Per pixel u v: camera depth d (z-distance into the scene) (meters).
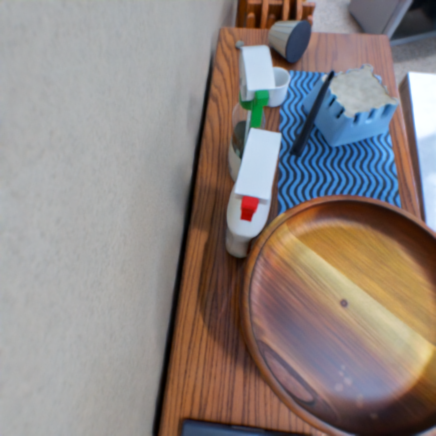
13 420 0.120
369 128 0.512
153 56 0.260
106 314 0.209
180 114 0.402
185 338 0.419
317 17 1.849
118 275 0.226
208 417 0.381
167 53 0.305
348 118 0.470
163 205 0.354
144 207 0.278
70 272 0.155
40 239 0.128
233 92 0.591
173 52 0.330
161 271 0.376
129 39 0.203
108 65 0.176
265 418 0.378
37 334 0.131
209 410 0.384
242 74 0.329
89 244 0.174
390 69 0.603
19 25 0.104
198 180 0.516
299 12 0.725
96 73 0.163
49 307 0.139
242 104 0.346
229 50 0.638
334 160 0.522
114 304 0.223
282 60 0.622
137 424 0.321
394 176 0.505
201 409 0.385
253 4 0.762
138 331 0.294
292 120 0.559
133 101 0.223
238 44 0.630
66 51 0.133
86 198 0.166
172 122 0.359
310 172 0.512
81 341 0.174
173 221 0.425
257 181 0.228
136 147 0.240
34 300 0.127
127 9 0.195
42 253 0.130
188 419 0.381
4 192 0.105
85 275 0.172
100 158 0.178
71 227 0.152
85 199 0.164
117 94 0.193
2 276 0.107
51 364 0.144
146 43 0.239
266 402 0.385
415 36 1.689
